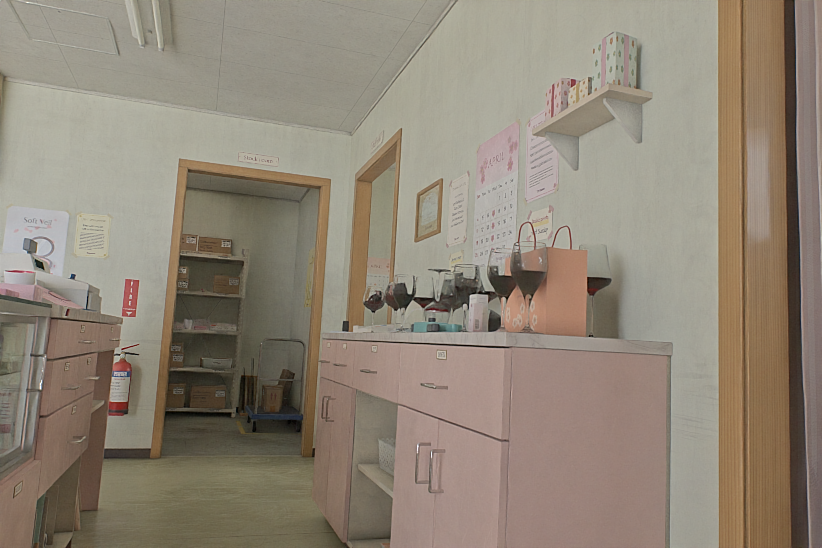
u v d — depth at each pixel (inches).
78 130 170.08
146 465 159.07
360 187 181.30
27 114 166.46
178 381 271.35
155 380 170.73
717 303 51.41
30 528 63.00
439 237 114.04
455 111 111.82
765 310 48.95
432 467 60.04
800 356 52.57
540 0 85.00
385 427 99.00
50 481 70.41
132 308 170.40
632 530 53.03
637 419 54.15
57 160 167.79
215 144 181.31
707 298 52.47
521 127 87.11
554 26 80.78
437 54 123.87
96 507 117.85
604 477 52.61
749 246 49.00
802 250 50.89
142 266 172.21
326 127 191.34
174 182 176.80
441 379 63.16
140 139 174.92
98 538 101.97
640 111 62.45
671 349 55.70
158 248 173.93
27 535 62.02
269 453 184.49
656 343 55.24
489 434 52.04
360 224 180.33
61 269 165.76
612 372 53.77
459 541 55.82
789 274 52.49
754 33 51.15
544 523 50.48
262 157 185.10
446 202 112.19
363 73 151.47
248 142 184.39
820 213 49.79
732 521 47.66
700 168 54.49
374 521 97.14
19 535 58.92
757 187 49.80
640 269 60.83
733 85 51.22
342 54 142.02
